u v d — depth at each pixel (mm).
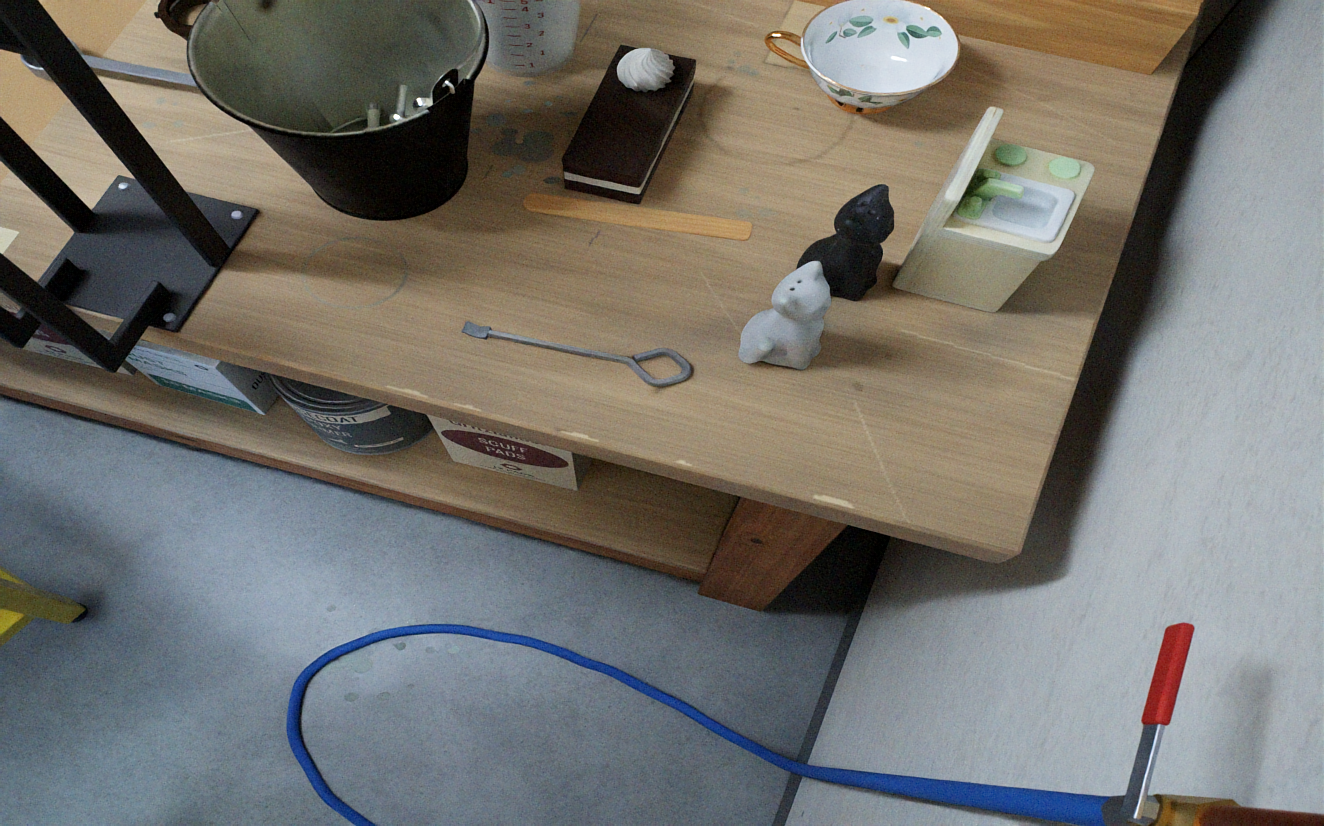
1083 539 719
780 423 714
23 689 1519
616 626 1551
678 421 714
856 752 1124
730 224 770
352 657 1534
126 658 1535
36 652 1538
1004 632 800
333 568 1584
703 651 1537
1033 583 783
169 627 1551
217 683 1522
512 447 1280
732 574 1341
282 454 1441
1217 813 351
